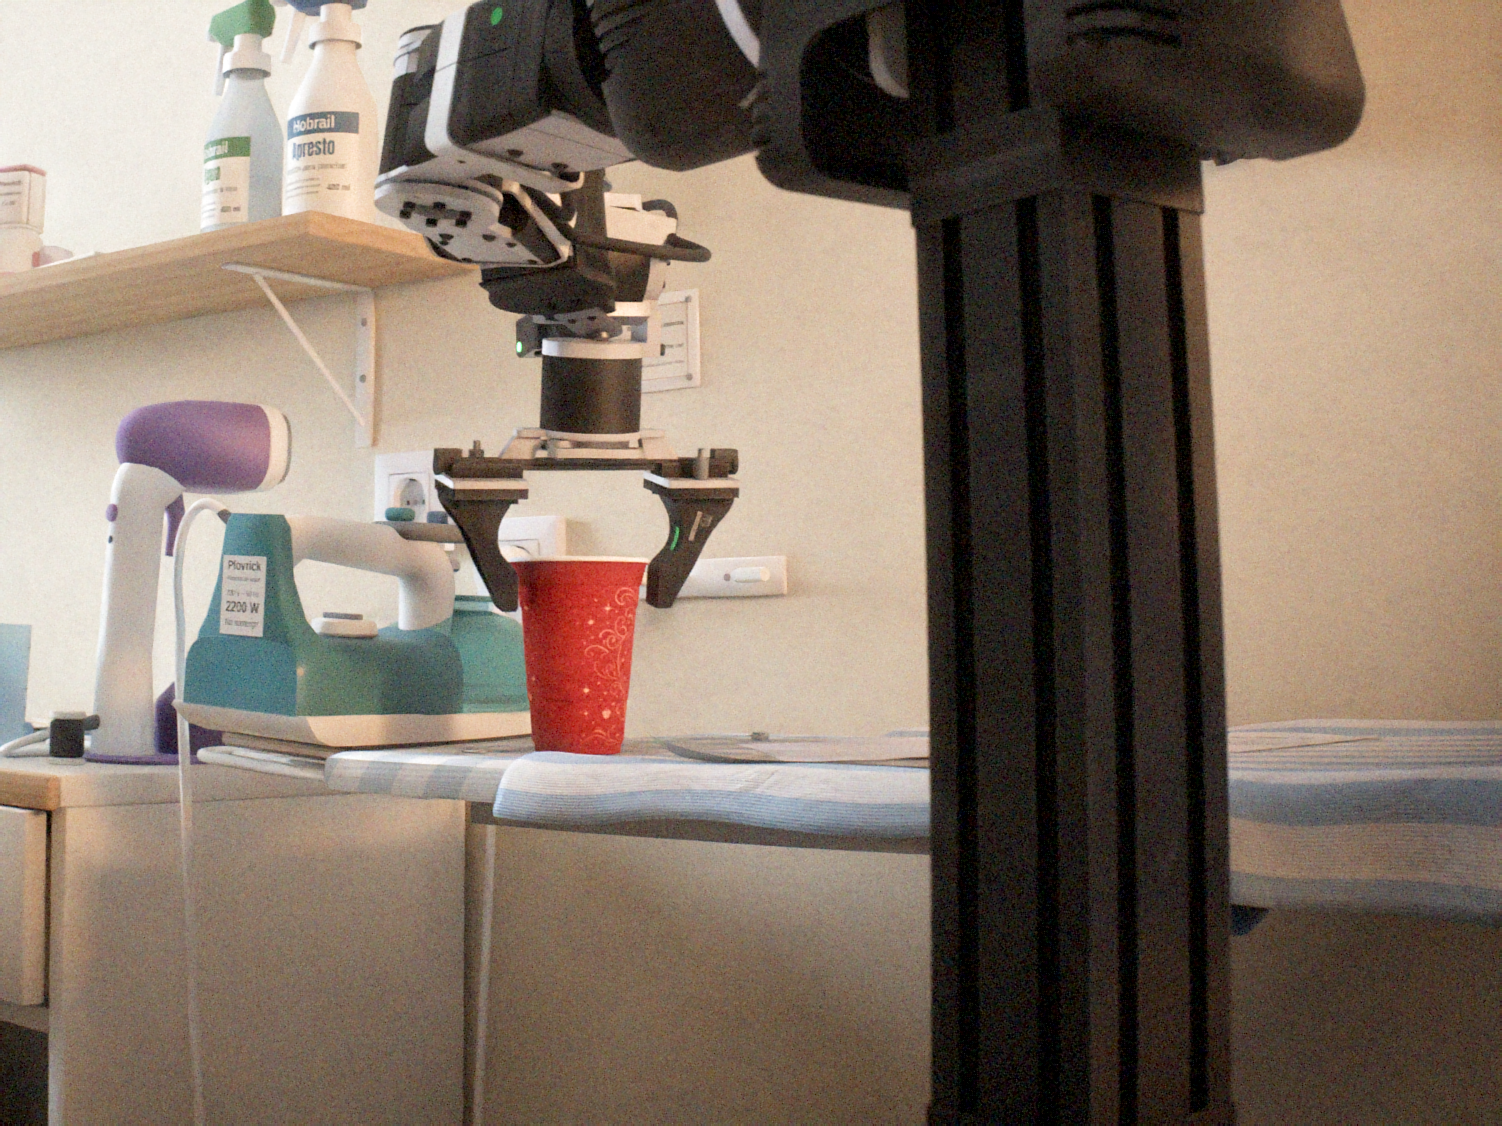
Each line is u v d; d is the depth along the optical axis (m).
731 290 1.462
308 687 1.135
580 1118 1.416
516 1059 1.467
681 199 1.509
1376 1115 1.035
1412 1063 1.028
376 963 1.436
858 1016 1.278
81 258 1.705
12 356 2.087
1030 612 0.521
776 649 1.379
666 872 1.407
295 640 1.145
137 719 1.405
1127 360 0.532
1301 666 1.123
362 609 1.665
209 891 1.333
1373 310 1.132
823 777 0.864
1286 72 0.520
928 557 0.557
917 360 1.344
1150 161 0.551
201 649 1.195
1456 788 0.684
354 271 1.649
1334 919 1.078
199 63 1.949
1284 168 1.187
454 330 1.648
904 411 1.344
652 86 0.684
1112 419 0.532
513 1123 1.457
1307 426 1.148
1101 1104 0.477
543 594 1.079
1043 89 0.506
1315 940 1.083
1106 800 0.497
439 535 1.279
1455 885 0.666
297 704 1.130
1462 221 1.103
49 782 1.252
